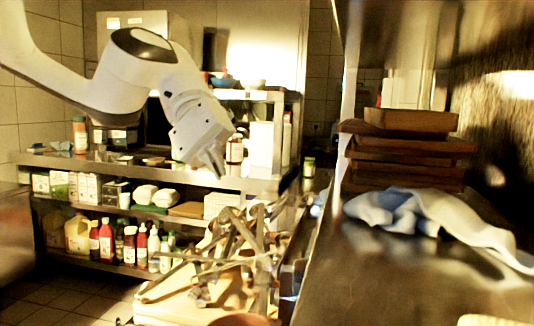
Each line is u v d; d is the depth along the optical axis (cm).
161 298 78.1
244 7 241.6
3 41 48.8
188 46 221.9
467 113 88.4
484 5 36.7
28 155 219.9
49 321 198.6
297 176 219.5
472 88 86.2
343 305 29.2
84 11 273.7
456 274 35.4
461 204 43.8
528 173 56.0
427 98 137.9
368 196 48.4
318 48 385.6
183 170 194.1
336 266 36.1
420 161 62.9
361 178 66.3
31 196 229.5
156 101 387.6
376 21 46.2
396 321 27.3
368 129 64.6
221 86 198.5
